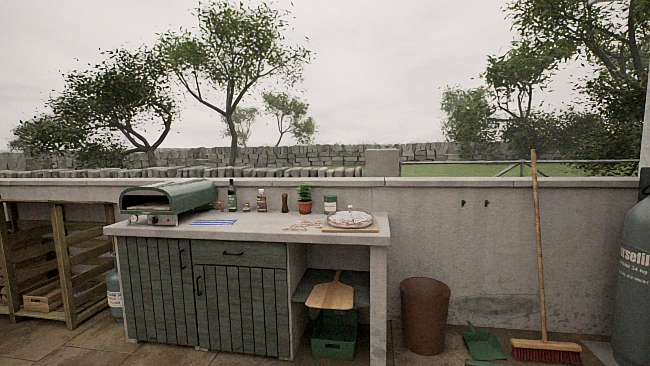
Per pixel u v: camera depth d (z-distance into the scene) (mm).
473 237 2200
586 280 2102
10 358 2017
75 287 2617
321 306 1780
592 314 2123
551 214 2088
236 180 2440
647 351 1699
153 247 2002
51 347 2128
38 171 5036
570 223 2074
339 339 2157
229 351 2061
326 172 4121
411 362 1921
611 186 1975
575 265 2102
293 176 4171
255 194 2455
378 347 1840
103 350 2097
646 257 1671
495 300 2229
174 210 1946
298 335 2095
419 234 2265
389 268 2339
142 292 2065
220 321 1984
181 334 2053
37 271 2597
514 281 2188
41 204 2853
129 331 2128
